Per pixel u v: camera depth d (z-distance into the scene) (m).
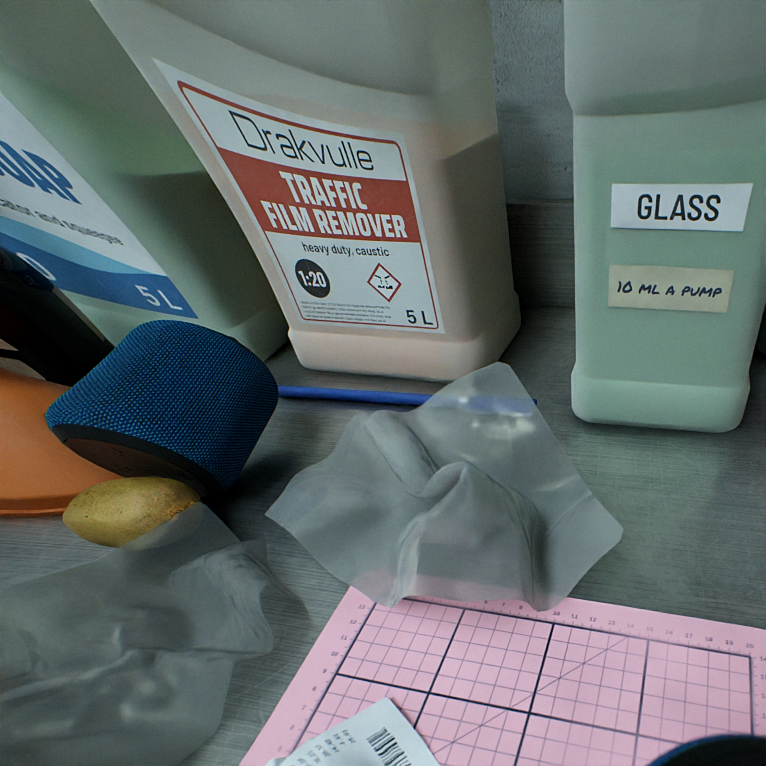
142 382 0.299
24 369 0.423
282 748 0.226
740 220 0.280
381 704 0.234
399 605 0.279
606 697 0.239
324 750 0.209
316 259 0.389
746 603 0.277
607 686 0.243
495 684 0.245
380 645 0.262
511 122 0.455
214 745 0.232
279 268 0.402
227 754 0.229
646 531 0.317
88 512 0.287
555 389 0.435
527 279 0.533
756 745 0.127
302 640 0.269
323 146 0.334
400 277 0.383
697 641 0.258
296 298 0.418
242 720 0.240
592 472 0.358
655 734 0.226
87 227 0.412
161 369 0.305
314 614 0.281
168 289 0.429
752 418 0.396
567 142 0.456
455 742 0.227
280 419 0.417
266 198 0.367
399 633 0.267
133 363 0.303
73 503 0.292
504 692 0.242
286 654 0.264
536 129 0.455
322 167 0.342
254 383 0.337
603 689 0.242
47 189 0.403
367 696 0.243
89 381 0.299
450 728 0.231
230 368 0.324
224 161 0.361
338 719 0.235
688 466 0.359
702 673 0.246
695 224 0.285
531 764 0.219
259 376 0.341
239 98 0.336
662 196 0.278
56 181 0.397
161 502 0.293
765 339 0.451
